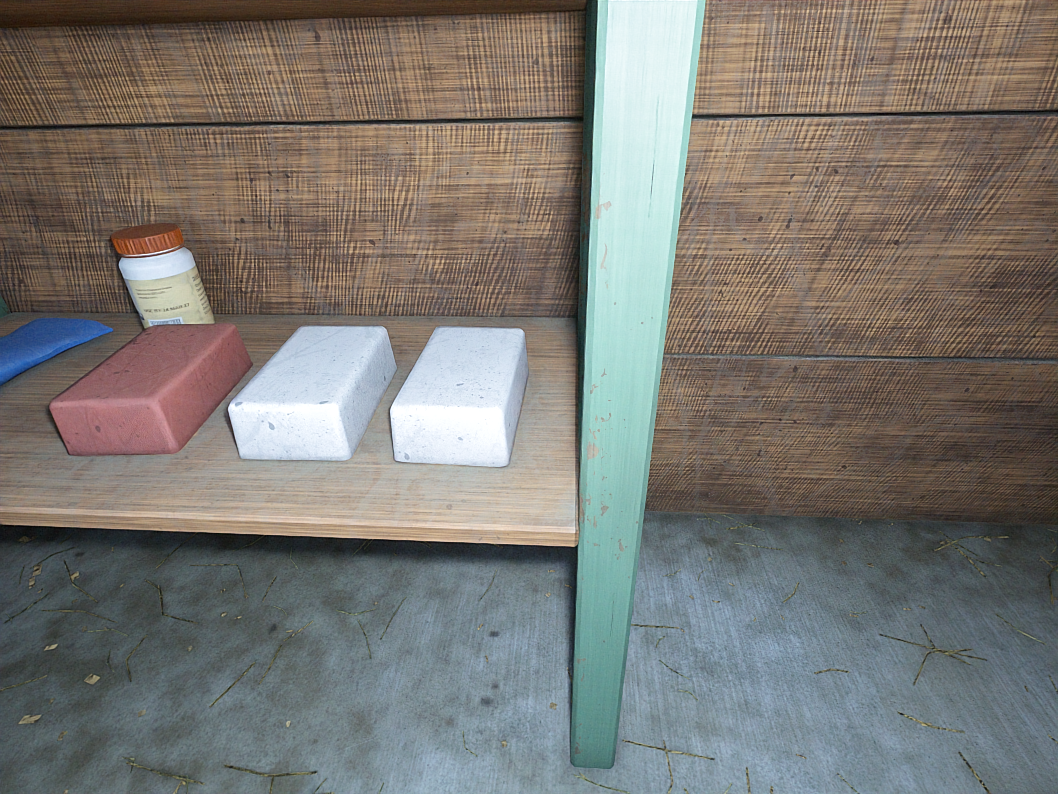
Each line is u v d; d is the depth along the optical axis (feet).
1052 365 2.369
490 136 2.049
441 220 2.226
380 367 1.853
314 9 1.381
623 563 1.379
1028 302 2.236
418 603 2.522
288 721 2.090
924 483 2.742
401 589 2.588
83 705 2.162
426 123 2.051
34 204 2.310
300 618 2.469
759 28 1.820
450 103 2.002
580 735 1.819
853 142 1.977
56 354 2.145
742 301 2.316
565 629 2.395
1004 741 1.981
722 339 2.413
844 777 1.897
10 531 2.957
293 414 1.517
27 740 2.057
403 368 2.043
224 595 2.582
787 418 2.601
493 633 2.386
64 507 1.459
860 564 2.652
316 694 2.179
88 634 2.425
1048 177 1.993
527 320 2.368
